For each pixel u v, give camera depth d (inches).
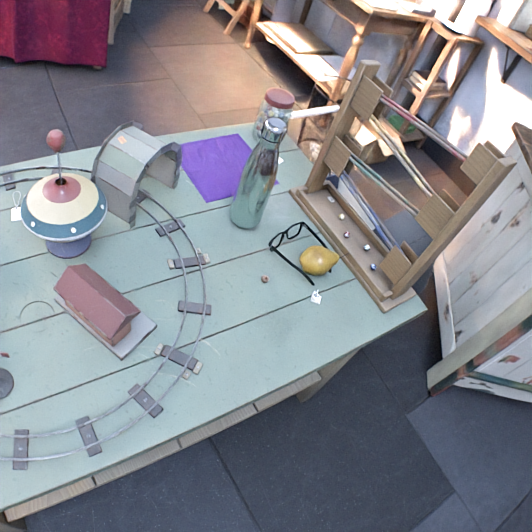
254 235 37.12
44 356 26.12
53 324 27.58
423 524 48.81
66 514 39.96
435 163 100.45
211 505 44.80
